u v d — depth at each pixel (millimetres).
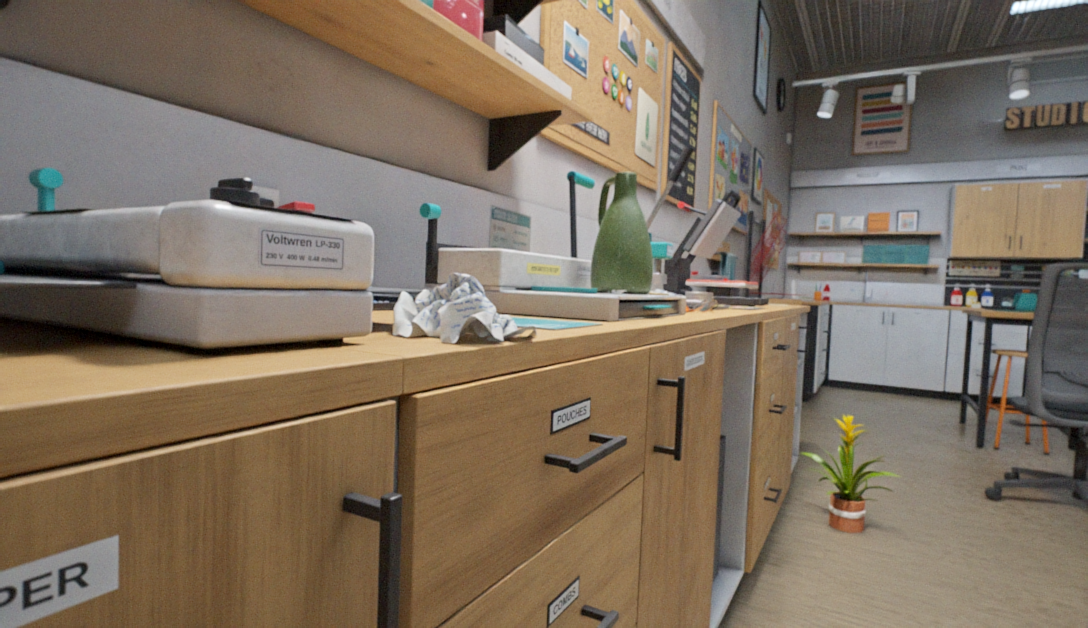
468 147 1483
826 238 6515
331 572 355
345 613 367
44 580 230
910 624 1684
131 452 262
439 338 543
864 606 1772
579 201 2047
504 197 1610
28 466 227
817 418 4460
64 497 234
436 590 445
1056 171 5484
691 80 3053
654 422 881
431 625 443
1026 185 5382
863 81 6305
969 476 3135
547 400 582
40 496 227
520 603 559
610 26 2138
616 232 1147
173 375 298
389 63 1181
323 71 1090
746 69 4315
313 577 344
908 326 5614
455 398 452
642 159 2499
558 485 614
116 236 400
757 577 1926
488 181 1567
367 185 1179
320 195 1081
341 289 447
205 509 285
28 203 711
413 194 1296
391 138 1250
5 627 220
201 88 898
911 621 1700
